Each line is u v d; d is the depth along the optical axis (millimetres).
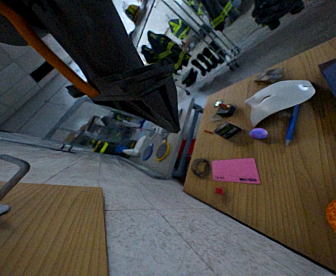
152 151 934
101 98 129
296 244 182
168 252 130
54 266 78
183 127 746
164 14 4570
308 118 245
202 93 2572
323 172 195
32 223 111
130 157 1380
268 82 352
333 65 238
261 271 130
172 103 128
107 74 97
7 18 84
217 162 364
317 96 252
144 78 98
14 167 311
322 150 208
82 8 70
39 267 75
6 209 119
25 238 94
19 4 82
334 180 183
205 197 340
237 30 2748
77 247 95
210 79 2601
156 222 186
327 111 228
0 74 2622
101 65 92
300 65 312
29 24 82
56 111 4115
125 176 491
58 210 139
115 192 281
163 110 118
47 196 166
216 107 506
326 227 169
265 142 287
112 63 93
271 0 1296
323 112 232
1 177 234
